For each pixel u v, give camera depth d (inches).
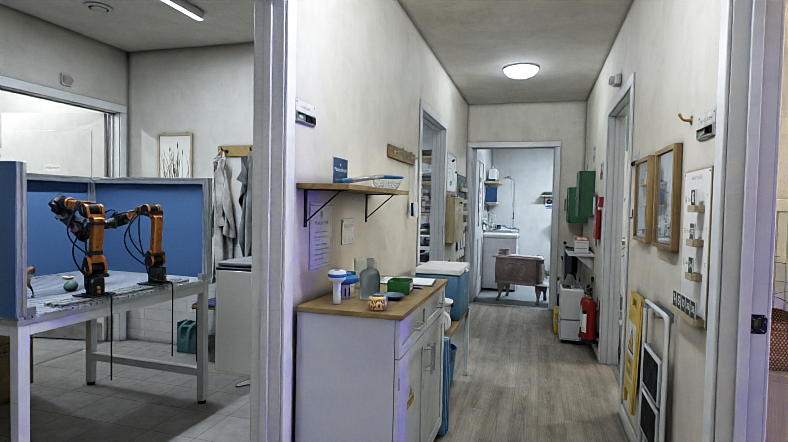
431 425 97.48
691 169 71.14
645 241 94.52
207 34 153.17
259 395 73.37
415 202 139.74
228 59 162.52
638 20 114.35
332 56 87.15
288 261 72.78
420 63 150.31
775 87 56.17
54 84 147.78
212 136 165.02
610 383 142.30
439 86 179.36
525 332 198.20
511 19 135.59
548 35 147.55
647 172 94.15
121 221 110.96
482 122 249.38
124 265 130.60
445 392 106.86
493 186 365.74
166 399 124.13
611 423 115.75
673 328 77.79
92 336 132.27
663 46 89.91
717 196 58.93
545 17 133.64
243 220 157.48
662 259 85.89
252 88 160.31
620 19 133.92
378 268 116.30
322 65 83.30
